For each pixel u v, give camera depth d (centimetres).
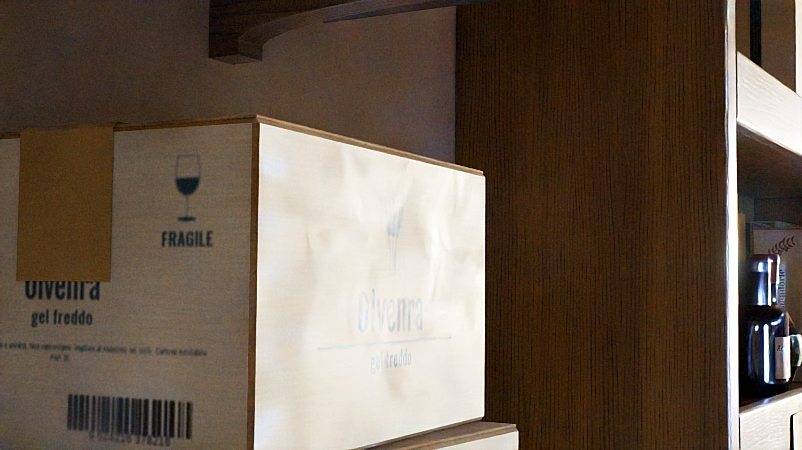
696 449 91.3
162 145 43.2
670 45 94.3
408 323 52.2
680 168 93.3
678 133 93.5
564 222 98.1
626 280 95.0
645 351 93.9
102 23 66.8
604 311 95.9
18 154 46.4
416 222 53.1
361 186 48.4
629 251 95.1
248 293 41.1
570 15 98.9
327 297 45.7
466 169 58.9
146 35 69.9
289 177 43.3
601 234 96.4
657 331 93.5
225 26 74.2
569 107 98.5
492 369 100.8
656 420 93.1
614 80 96.6
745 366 119.7
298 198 43.8
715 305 91.2
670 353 92.8
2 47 60.5
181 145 42.8
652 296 93.8
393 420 50.7
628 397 94.4
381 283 49.9
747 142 123.6
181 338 42.3
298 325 43.6
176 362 42.3
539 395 98.4
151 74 70.2
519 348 99.6
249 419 40.8
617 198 95.8
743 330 120.1
